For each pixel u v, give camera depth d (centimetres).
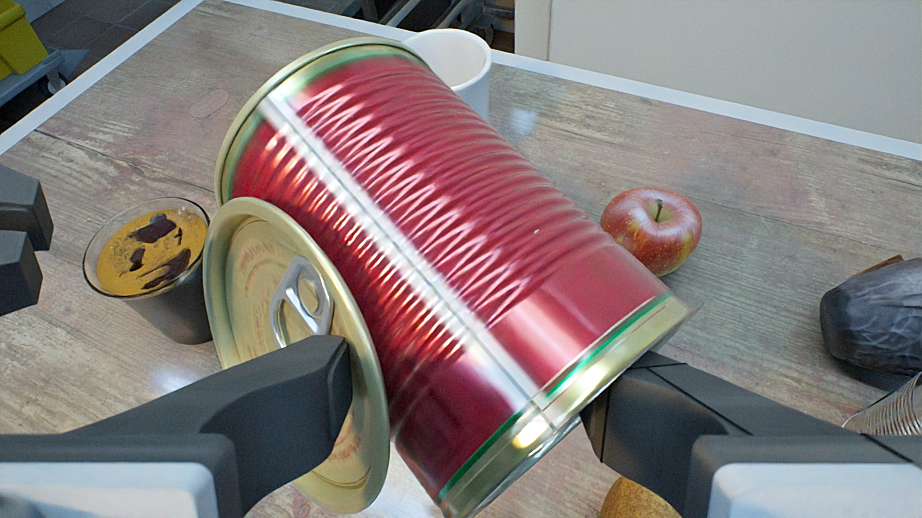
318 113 14.0
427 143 13.6
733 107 56.5
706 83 70.7
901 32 56.7
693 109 56.7
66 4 240.6
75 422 41.9
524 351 11.1
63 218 54.7
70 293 49.2
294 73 14.6
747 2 61.2
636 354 11.0
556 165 53.6
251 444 10.1
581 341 11.1
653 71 72.9
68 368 44.7
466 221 12.4
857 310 36.3
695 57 68.8
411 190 12.9
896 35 57.1
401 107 14.3
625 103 58.1
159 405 9.3
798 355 40.5
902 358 35.2
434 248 12.2
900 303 34.9
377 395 11.9
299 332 14.8
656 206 42.2
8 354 46.0
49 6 237.5
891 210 47.4
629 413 10.7
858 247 45.5
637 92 59.1
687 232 39.8
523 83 61.3
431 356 11.8
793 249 45.9
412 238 12.4
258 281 15.7
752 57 65.6
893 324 34.9
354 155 13.4
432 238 12.4
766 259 45.5
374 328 12.6
